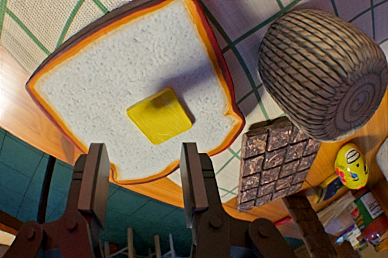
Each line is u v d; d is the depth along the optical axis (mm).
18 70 116
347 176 262
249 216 340
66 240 65
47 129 153
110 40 101
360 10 141
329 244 280
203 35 111
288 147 221
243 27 138
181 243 2646
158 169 173
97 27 94
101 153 97
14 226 353
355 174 253
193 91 133
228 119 155
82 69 107
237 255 87
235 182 258
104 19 97
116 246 2270
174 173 220
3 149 1125
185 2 98
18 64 113
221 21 133
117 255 2558
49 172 935
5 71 112
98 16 112
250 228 80
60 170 1375
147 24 101
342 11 140
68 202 81
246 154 205
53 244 67
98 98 121
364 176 249
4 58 106
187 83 129
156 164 169
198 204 86
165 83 126
